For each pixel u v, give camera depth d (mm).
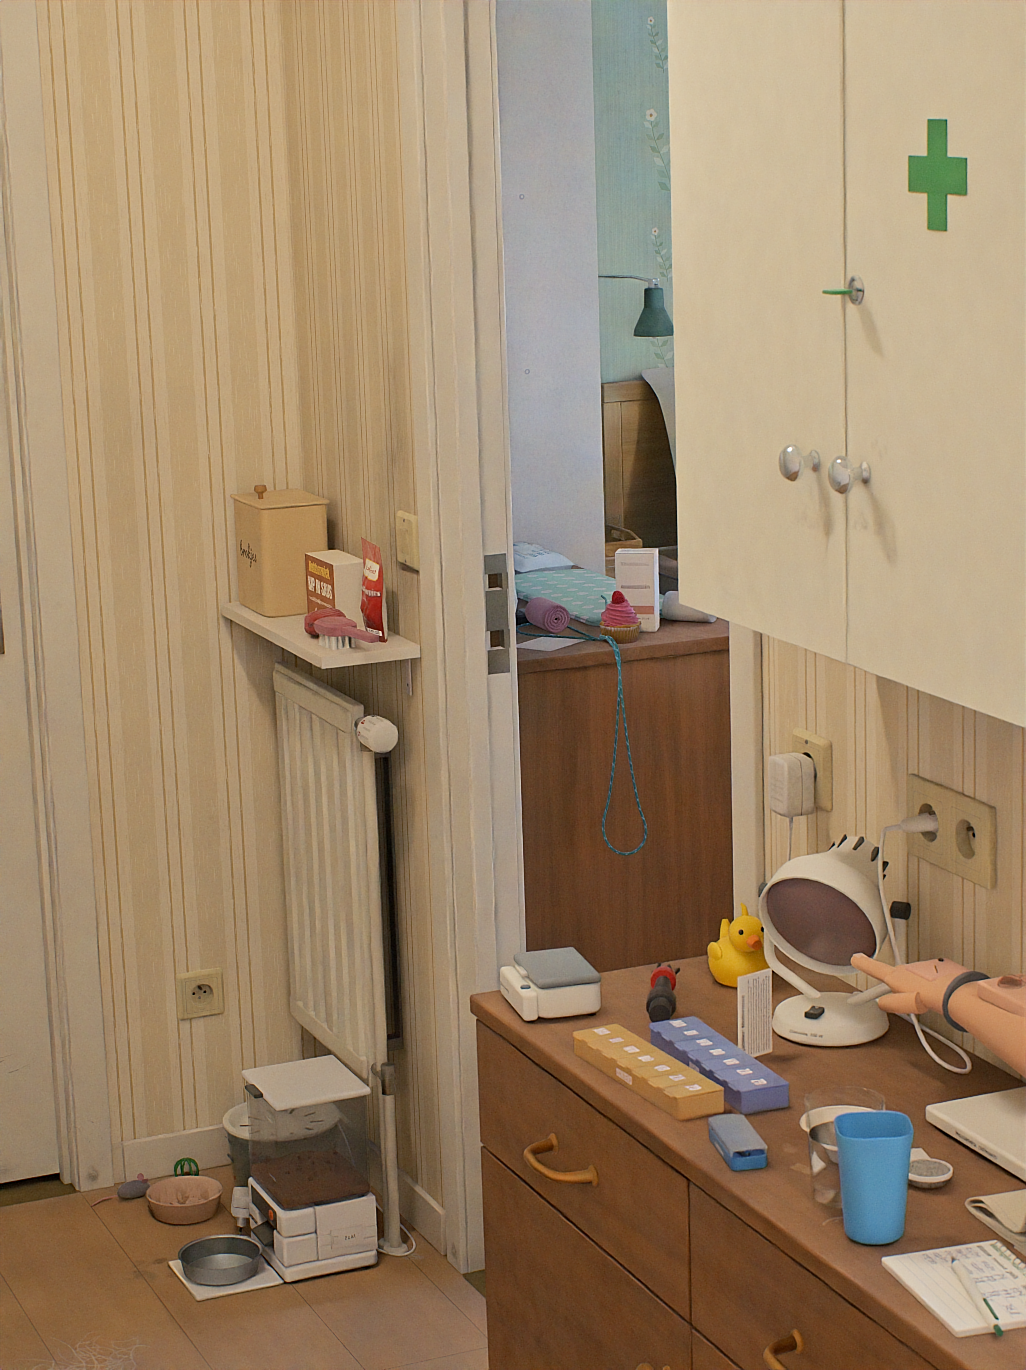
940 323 2362
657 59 7303
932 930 2908
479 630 4092
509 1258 3069
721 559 2781
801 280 2571
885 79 2399
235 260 4481
